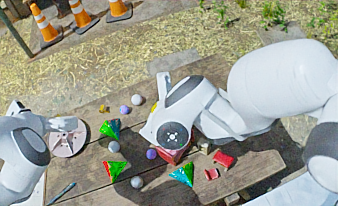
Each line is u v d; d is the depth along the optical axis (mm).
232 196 917
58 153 1034
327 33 2238
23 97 2321
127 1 2793
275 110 365
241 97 405
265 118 414
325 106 315
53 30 2602
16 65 2569
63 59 2486
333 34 2224
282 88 330
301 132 1804
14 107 663
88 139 1073
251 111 409
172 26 2497
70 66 2421
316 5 2448
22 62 2575
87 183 977
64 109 2179
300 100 321
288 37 2251
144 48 2398
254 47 2246
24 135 556
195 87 599
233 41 2308
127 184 958
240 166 937
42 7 3043
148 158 1000
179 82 657
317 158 274
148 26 2541
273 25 2356
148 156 973
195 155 982
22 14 3010
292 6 2468
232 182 912
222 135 621
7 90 2405
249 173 919
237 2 2573
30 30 2842
